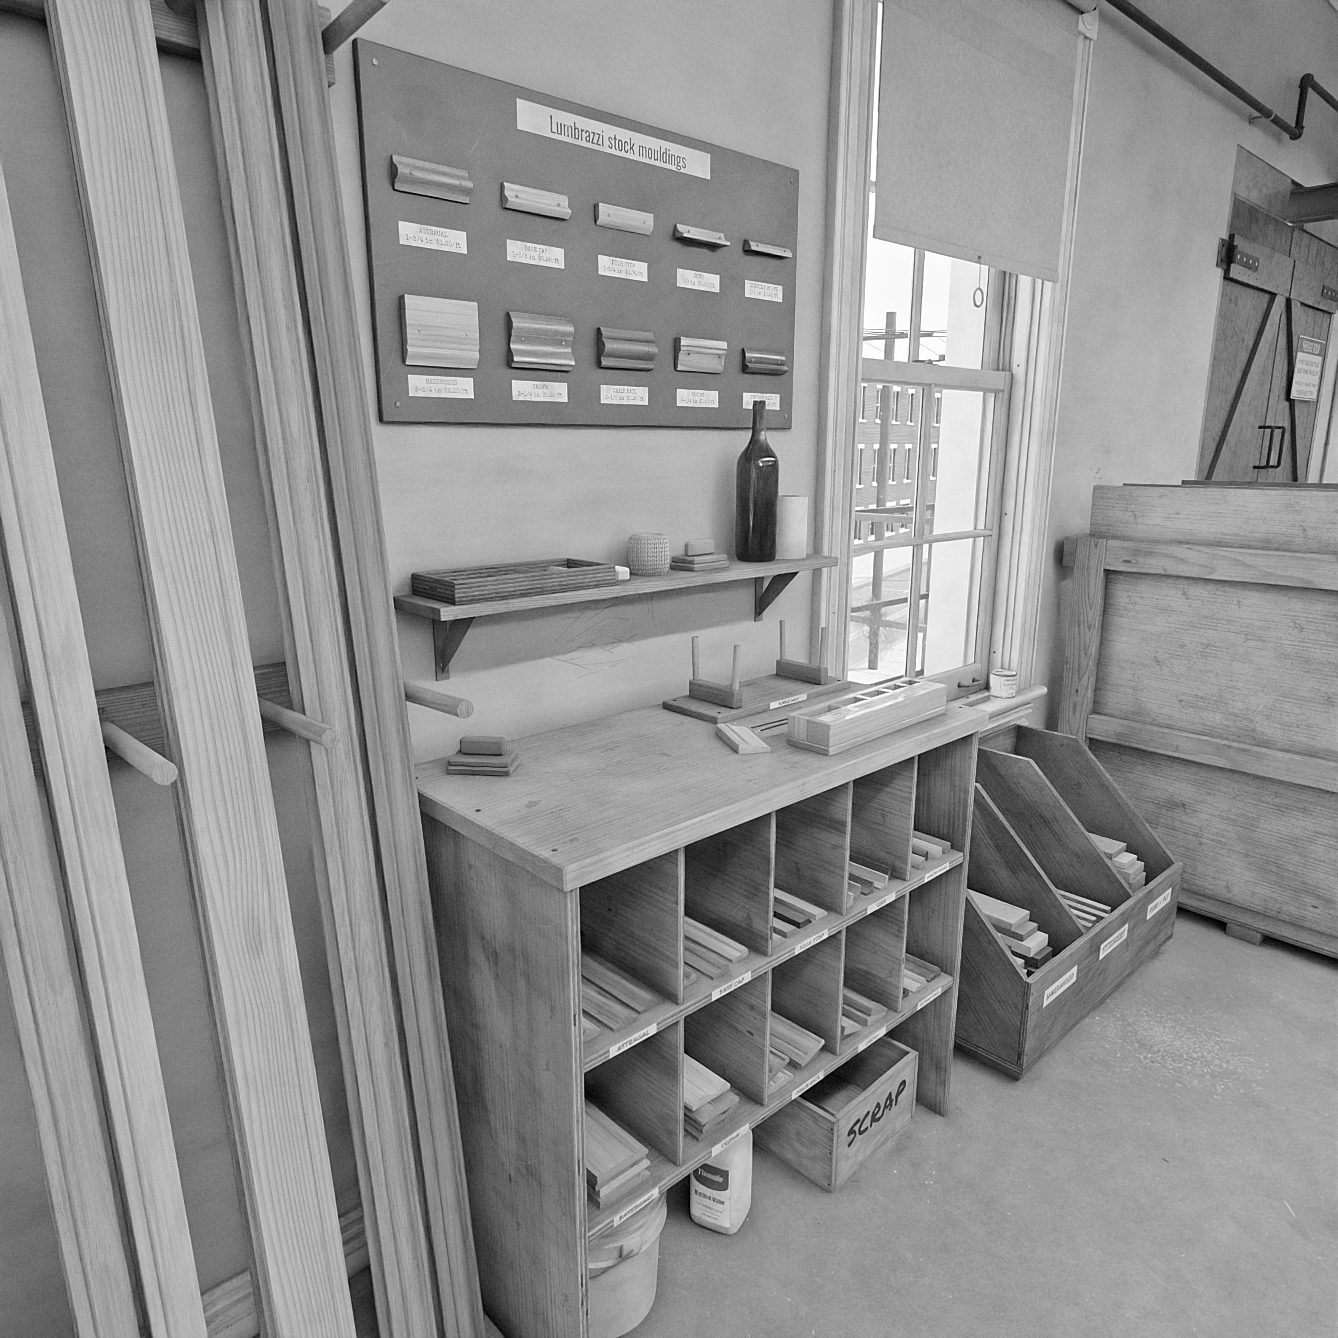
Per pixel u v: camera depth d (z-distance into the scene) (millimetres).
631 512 1744
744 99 1758
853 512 2162
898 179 2043
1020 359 2676
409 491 1436
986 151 2250
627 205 1602
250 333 1136
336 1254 1235
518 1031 1307
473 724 1588
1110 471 3125
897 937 1773
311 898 1442
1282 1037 2271
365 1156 1336
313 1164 1206
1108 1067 2162
